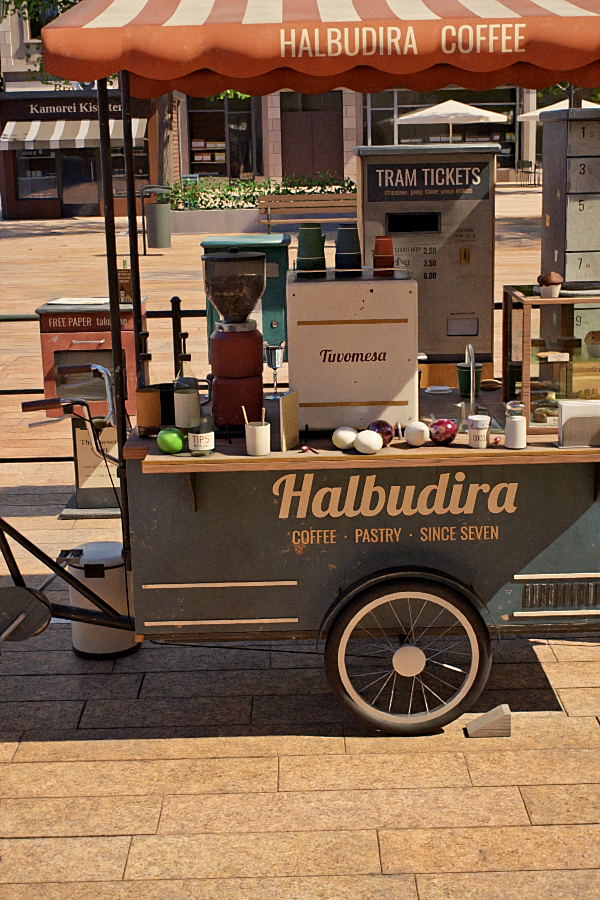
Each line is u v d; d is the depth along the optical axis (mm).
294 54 3227
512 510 3882
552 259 6126
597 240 5829
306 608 3949
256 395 3857
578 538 3904
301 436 3849
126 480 3931
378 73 4626
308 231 3778
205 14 3523
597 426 3643
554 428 3815
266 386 6606
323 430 3822
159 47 3219
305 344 3756
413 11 3481
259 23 3209
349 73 4629
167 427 4037
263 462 3575
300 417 3806
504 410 4129
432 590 3840
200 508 3873
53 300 6339
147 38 3214
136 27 3209
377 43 3221
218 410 3866
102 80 3658
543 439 3759
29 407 3833
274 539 3897
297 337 3751
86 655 4601
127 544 3976
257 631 3967
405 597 3854
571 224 5812
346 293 3723
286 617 3955
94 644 4583
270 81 4633
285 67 4610
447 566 3921
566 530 3898
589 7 3483
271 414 4191
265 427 3627
